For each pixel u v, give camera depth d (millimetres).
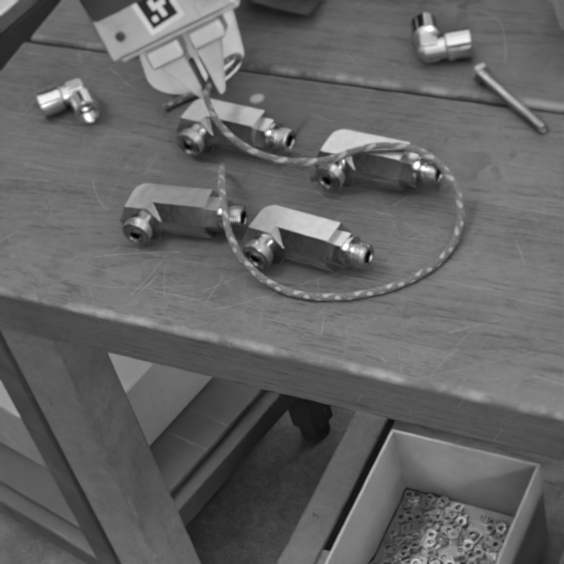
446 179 845
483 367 749
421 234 820
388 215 835
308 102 915
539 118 851
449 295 786
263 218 817
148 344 836
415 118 884
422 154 823
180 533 1213
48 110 950
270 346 790
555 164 834
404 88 909
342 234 801
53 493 1676
